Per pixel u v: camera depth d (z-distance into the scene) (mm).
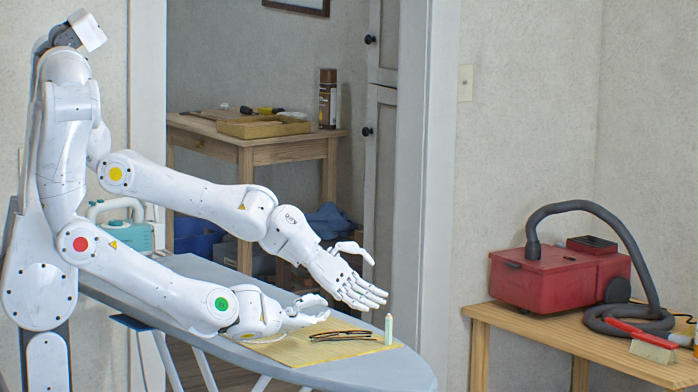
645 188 5613
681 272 5524
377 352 3720
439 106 5320
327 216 6589
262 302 3522
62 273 3556
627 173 5671
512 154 5559
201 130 6769
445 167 5378
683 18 5406
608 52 5683
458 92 5372
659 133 5539
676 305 5555
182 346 6729
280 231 3700
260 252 7137
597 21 5679
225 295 3448
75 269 3561
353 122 6824
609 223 5311
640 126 5603
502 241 5601
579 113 5704
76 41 3508
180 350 6679
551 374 5846
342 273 3748
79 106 3314
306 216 6613
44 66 3415
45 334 3608
